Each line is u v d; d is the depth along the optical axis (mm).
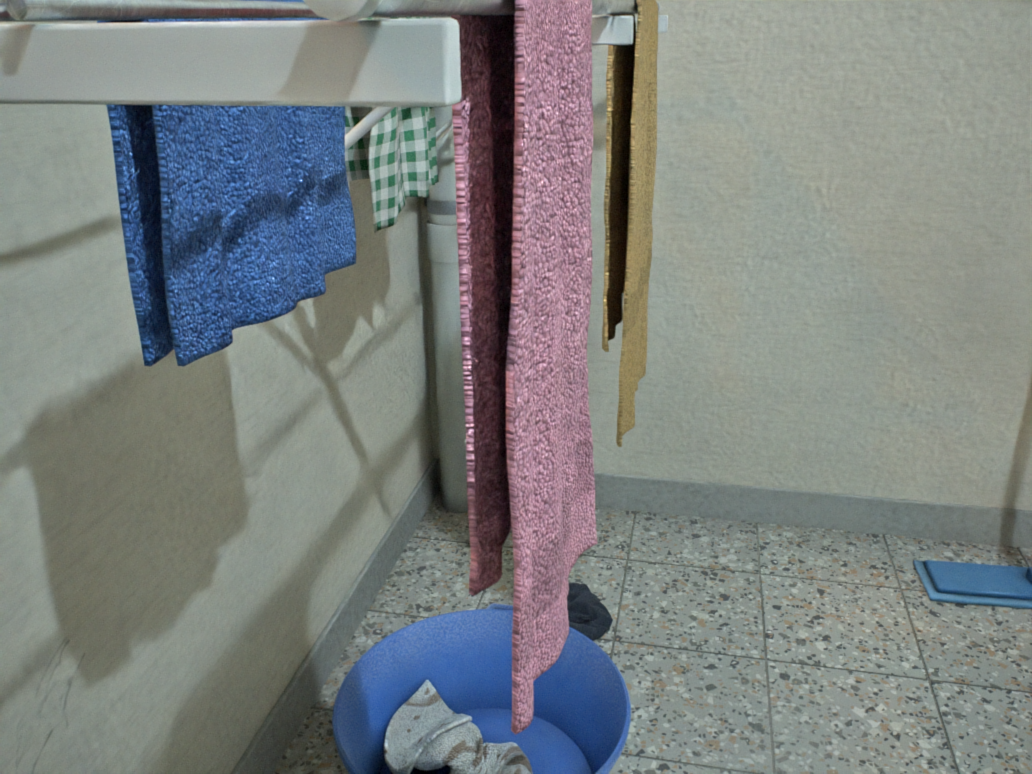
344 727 1167
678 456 1863
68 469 820
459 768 1185
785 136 1588
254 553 1188
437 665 1344
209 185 541
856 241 1630
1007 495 1748
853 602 1613
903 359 1692
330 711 1379
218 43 280
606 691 1240
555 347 527
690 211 1672
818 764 1266
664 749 1296
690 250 1699
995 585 1620
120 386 886
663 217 1686
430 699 1330
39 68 296
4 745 765
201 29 279
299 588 1336
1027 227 1562
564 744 1300
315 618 1403
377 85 274
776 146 1598
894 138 1553
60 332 797
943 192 1569
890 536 1814
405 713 1304
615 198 1149
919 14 1475
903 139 1550
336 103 280
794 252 1660
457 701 1363
